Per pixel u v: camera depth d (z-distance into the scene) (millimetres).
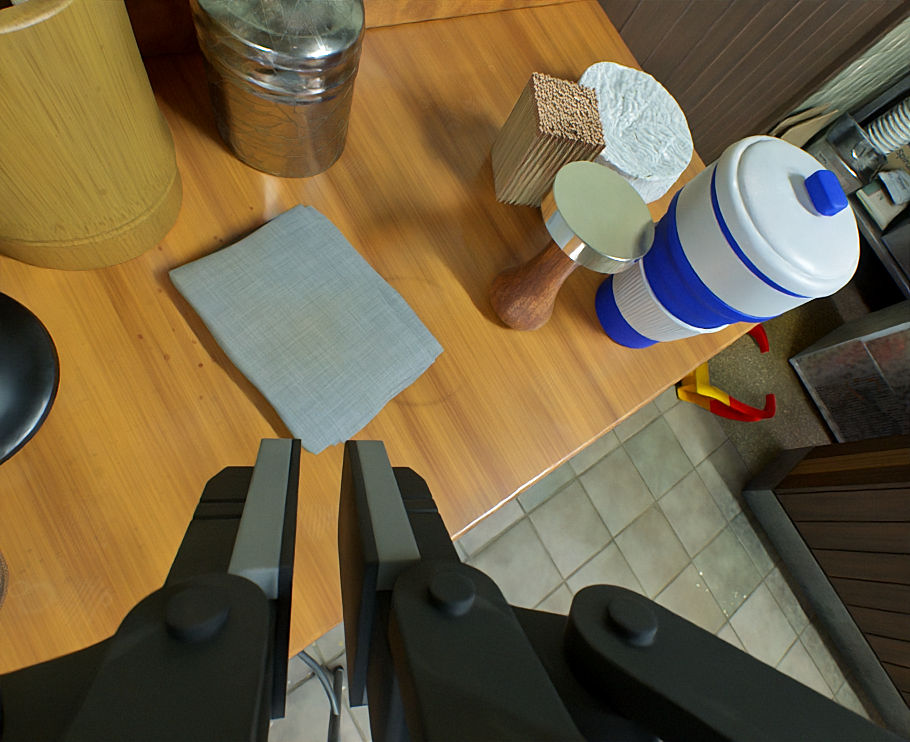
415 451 253
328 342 238
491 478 263
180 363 227
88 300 221
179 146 257
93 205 190
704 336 349
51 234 192
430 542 65
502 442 271
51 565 190
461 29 355
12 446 192
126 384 217
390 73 320
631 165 331
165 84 264
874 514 1198
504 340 291
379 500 66
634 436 1436
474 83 343
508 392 282
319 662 1001
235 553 51
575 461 1343
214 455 221
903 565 1194
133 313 226
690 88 774
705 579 1377
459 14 353
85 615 189
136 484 207
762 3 634
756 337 1709
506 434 273
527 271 264
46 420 203
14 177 163
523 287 268
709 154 1278
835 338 1702
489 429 271
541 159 281
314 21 202
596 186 224
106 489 203
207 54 214
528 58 370
